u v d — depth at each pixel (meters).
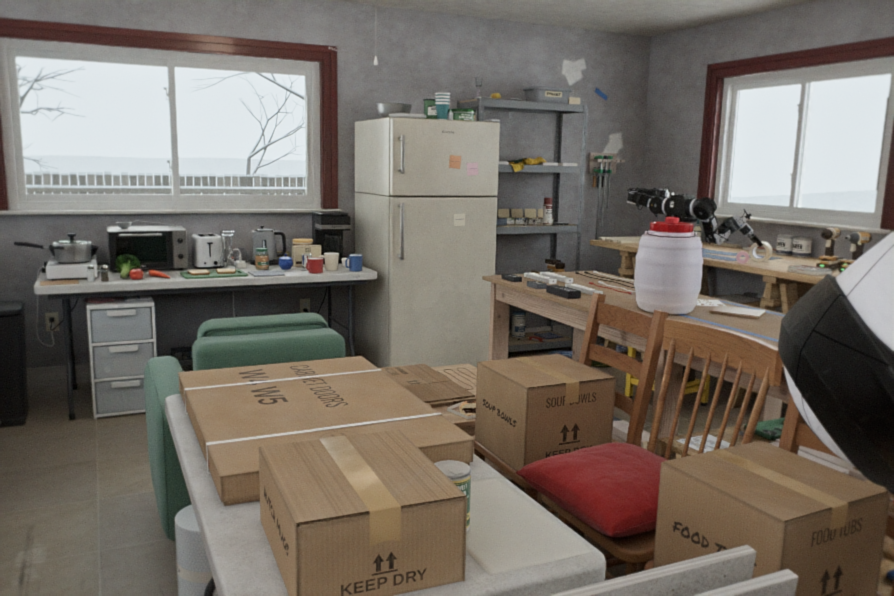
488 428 2.498
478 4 4.959
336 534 1.088
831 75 4.651
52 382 4.618
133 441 3.753
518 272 5.879
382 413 1.777
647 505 1.902
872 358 0.298
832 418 0.315
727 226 4.379
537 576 1.204
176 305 4.857
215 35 4.680
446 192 4.615
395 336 4.637
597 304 2.692
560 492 2.026
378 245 4.741
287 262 4.541
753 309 2.838
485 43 5.437
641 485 1.953
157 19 4.530
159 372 2.818
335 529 1.086
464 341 4.845
